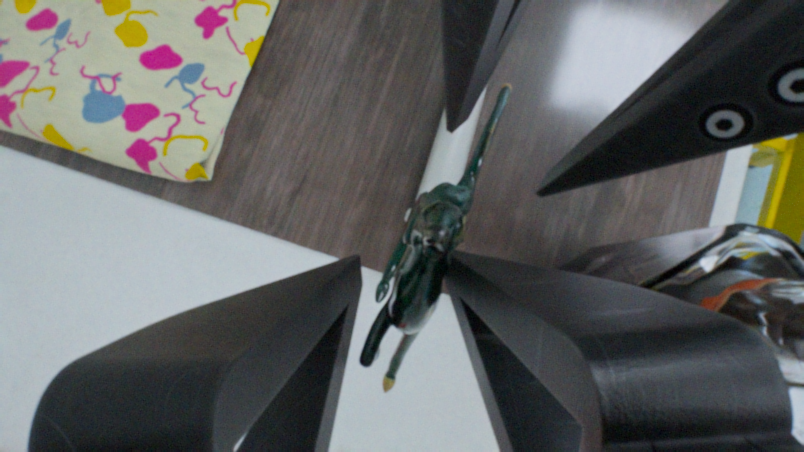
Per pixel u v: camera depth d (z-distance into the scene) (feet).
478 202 0.881
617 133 0.218
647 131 0.207
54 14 0.999
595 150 0.233
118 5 0.926
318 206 0.911
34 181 0.990
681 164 0.854
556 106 0.893
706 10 0.892
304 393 0.273
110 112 0.913
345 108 0.935
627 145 0.219
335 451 0.849
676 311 0.166
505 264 0.287
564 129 0.885
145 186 0.954
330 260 0.902
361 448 0.845
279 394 0.274
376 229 0.893
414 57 0.937
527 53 0.914
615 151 0.226
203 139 0.902
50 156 0.985
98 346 0.923
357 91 0.938
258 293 0.249
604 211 0.855
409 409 0.847
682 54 0.229
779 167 3.182
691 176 0.849
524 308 0.193
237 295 0.245
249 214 0.923
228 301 0.232
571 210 0.862
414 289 0.283
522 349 0.202
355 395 0.860
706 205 0.839
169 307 0.920
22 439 0.910
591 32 0.908
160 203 0.954
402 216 0.891
